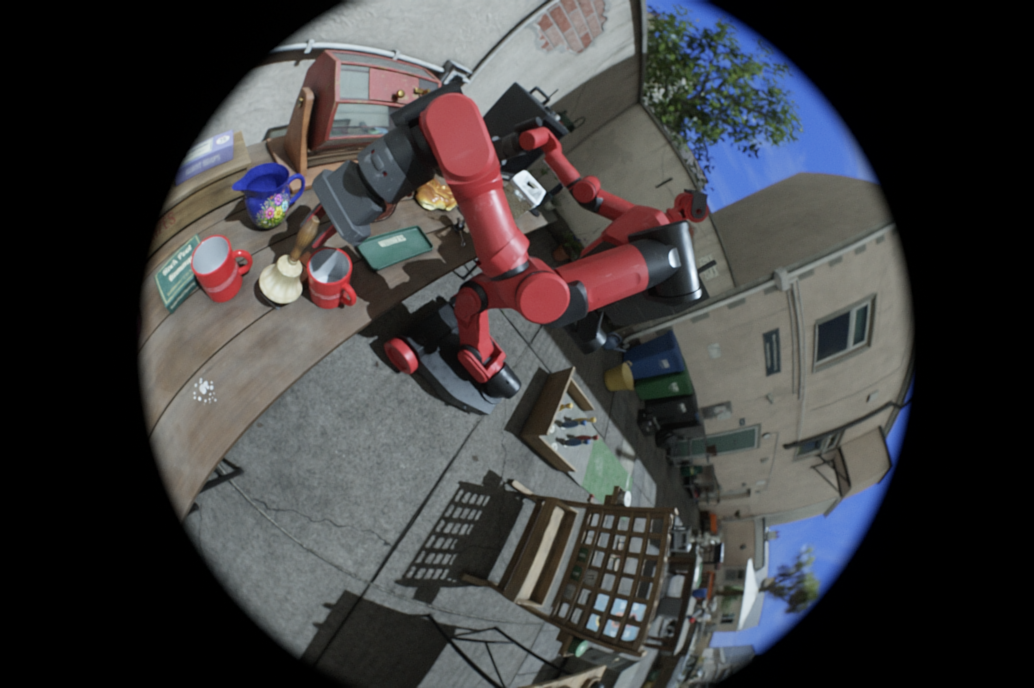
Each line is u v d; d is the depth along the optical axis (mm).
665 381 3054
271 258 264
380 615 486
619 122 1767
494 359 1174
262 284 210
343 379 857
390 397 1001
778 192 2878
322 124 228
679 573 2692
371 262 429
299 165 279
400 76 260
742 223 3248
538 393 1783
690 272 330
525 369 1765
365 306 402
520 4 246
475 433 1277
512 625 842
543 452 1535
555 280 290
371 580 571
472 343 1046
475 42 391
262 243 249
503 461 1342
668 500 3471
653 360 2936
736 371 2911
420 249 538
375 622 446
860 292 1050
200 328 142
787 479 3506
